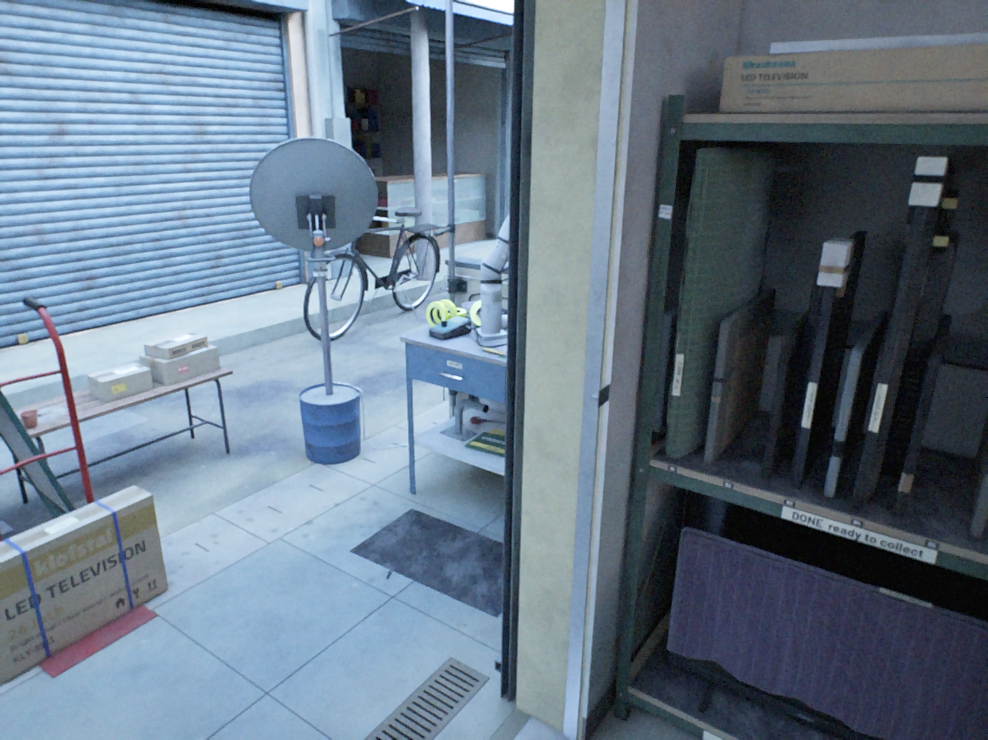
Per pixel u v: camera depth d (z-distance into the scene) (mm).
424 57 6389
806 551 1901
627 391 1657
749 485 1594
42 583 2145
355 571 2664
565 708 1918
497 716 2014
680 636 1911
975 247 1631
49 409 2993
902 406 1556
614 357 1551
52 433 3820
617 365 1574
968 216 1623
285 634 2330
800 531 1896
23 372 4348
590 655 1816
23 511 3051
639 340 1655
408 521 3000
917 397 1541
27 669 2169
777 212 1865
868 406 1861
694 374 1643
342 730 1962
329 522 2991
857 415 1642
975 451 1742
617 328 1532
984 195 1595
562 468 1706
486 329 2950
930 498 1544
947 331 1536
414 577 2627
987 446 1484
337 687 2112
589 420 1616
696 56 1597
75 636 2272
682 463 1694
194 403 4254
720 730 1823
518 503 1859
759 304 1763
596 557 1717
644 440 1715
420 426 3961
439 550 2796
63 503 2571
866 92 1292
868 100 1293
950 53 1202
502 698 2078
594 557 1721
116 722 1980
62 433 3821
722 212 1537
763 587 1742
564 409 1655
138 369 3202
